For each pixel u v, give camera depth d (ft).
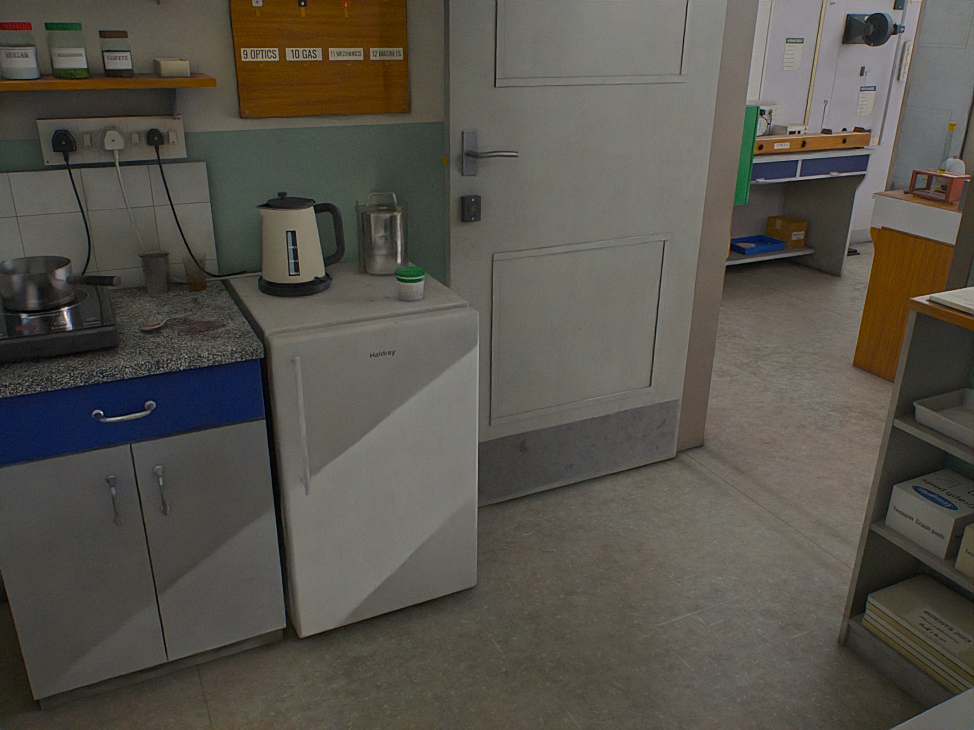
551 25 7.388
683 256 9.006
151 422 5.712
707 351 9.866
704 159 8.669
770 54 16.885
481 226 7.784
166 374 5.641
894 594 6.819
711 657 6.950
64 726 6.184
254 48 6.721
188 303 6.557
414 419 6.616
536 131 7.690
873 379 12.394
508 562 8.117
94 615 6.026
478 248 7.852
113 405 5.556
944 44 21.112
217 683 6.602
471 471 7.055
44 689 6.056
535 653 6.964
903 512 6.405
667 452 9.965
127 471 5.758
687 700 6.508
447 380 6.625
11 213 6.341
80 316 5.665
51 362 5.424
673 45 8.018
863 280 17.120
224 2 6.559
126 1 6.264
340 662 6.835
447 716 6.325
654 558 8.211
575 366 8.877
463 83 7.215
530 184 7.858
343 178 7.480
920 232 11.480
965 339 6.315
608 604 7.558
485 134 7.474
